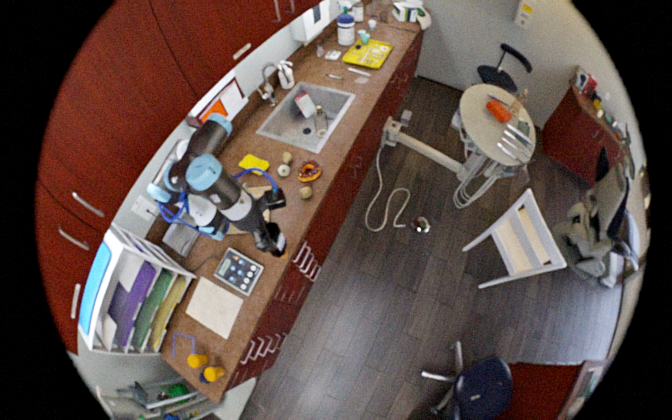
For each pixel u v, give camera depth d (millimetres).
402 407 1317
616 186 906
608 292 1431
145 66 344
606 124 1304
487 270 1689
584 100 1408
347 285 1697
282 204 508
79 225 306
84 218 319
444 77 2476
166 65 394
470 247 1692
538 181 2011
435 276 1696
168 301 768
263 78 1067
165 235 894
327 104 1353
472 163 1629
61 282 244
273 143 1105
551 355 1326
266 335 1033
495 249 1755
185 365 701
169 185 411
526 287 1604
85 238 329
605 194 1076
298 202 971
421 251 1780
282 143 1103
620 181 846
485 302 1589
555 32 1240
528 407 857
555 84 1726
